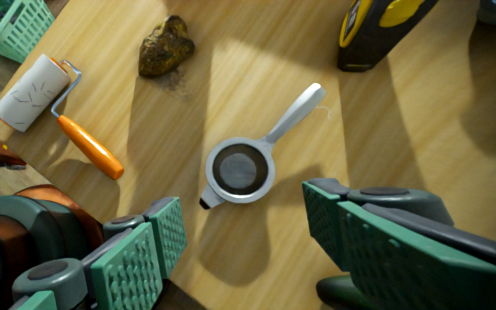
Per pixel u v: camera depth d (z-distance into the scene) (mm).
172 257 109
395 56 288
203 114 322
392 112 274
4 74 1453
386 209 67
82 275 62
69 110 371
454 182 251
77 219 617
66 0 1492
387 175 260
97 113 359
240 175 292
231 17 349
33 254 481
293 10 331
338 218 77
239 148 292
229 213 285
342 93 290
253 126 304
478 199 247
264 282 260
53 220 524
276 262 262
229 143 287
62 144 359
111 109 356
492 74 270
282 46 322
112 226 94
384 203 70
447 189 250
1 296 401
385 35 250
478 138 258
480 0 266
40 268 63
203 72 338
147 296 80
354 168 268
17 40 1267
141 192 315
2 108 339
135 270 76
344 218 71
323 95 272
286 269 259
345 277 230
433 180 253
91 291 69
